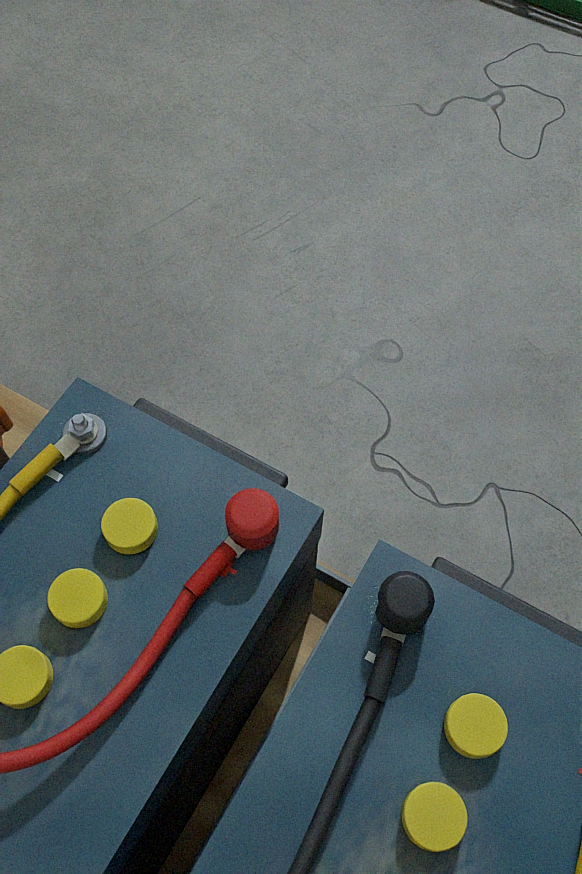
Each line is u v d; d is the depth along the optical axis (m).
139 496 0.466
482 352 1.154
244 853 0.384
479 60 1.430
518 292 1.202
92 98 1.381
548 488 1.059
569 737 0.408
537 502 1.050
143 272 1.214
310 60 1.427
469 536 1.028
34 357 1.145
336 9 1.490
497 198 1.285
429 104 1.379
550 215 1.269
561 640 0.430
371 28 1.466
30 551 0.450
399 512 1.043
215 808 0.575
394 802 0.394
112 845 0.385
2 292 1.196
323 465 1.072
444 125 1.357
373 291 1.201
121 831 0.388
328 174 1.306
